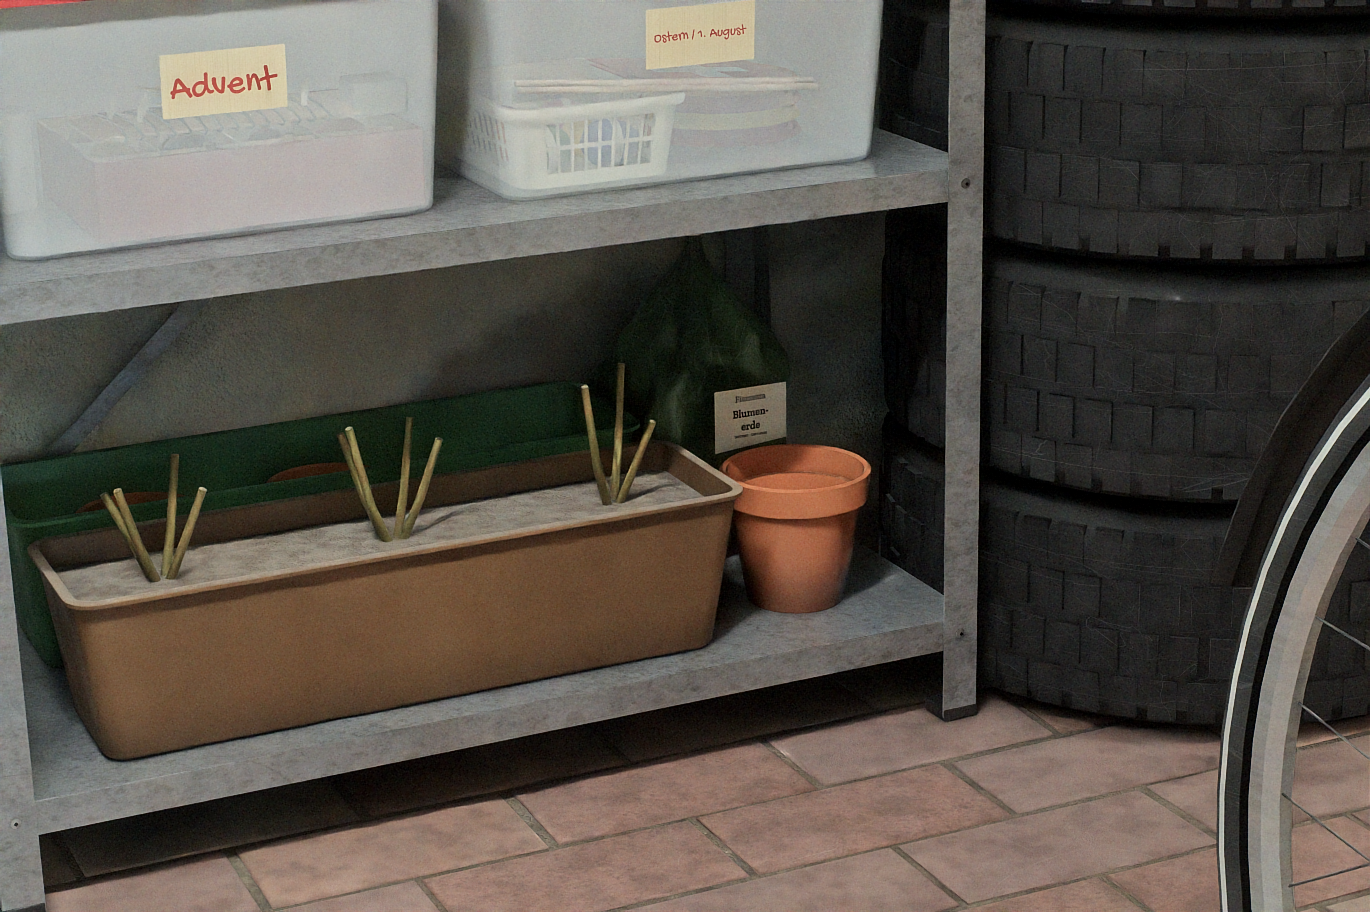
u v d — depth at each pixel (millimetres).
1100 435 2406
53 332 2543
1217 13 2278
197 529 2361
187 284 2106
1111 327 2376
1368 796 2357
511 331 2740
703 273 2628
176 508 2409
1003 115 2383
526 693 2356
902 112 2526
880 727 2520
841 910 2181
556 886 2230
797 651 2439
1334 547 1646
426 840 2315
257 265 2126
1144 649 2453
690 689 2402
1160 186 2322
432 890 2231
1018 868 2244
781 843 2297
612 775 2431
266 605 2232
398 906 2203
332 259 2151
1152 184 2324
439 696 2340
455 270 2702
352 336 2671
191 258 2113
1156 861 2257
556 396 2720
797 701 2581
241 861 2291
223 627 2223
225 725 2260
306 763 2262
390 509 2432
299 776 2263
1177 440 2382
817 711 2558
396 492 2432
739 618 2513
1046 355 2414
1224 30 2303
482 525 2381
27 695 2374
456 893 2222
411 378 2711
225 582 2203
